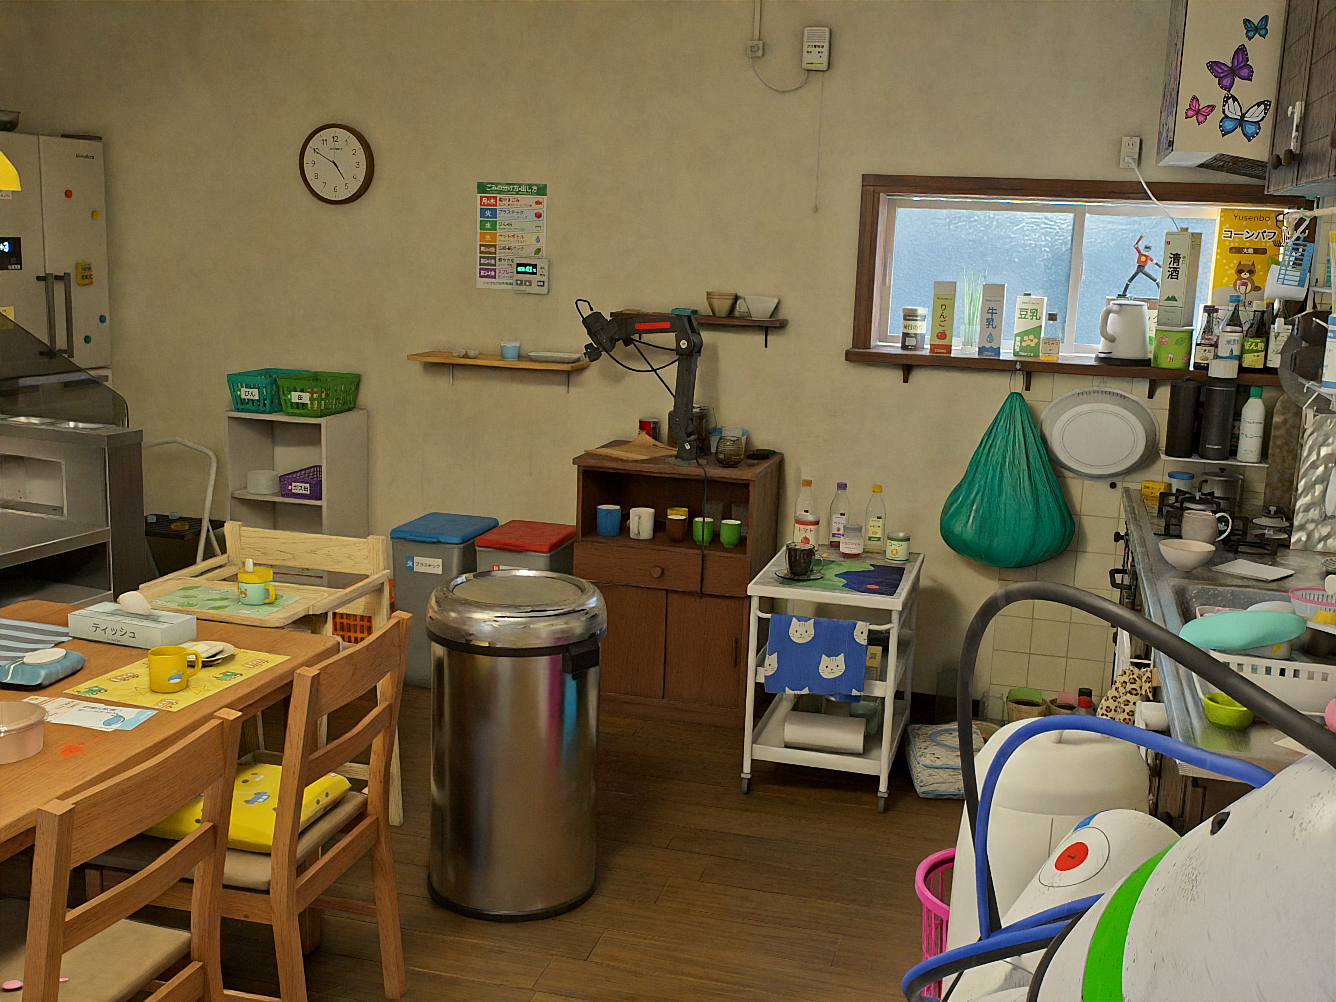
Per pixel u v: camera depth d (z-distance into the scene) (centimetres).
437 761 329.1
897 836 380.8
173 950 224.8
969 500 445.9
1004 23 437.7
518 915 326.1
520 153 486.1
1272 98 351.8
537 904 327.6
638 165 475.9
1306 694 233.8
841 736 407.4
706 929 326.4
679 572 449.9
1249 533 384.4
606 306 487.5
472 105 487.6
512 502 509.6
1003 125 443.0
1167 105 391.4
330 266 512.3
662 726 457.8
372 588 350.1
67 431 421.6
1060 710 454.8
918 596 476.3
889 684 388.1
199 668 269.0
